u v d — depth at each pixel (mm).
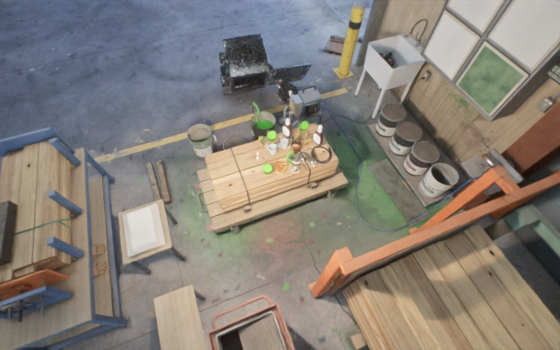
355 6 3633
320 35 5080
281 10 5500
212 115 4045
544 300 2793
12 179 2440
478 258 2030
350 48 4095
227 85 3908
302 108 3533
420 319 1846
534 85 2405
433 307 1859
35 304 1995
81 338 2464
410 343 1799
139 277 2876
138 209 2667
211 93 4280
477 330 1792
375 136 3820
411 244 1685
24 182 2425
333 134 3880
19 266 2058
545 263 2937
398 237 3119
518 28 2246
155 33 5071
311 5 5604
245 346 1829
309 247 3052
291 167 2757
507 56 2406
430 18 3303
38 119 3979
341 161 3645
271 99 4223
